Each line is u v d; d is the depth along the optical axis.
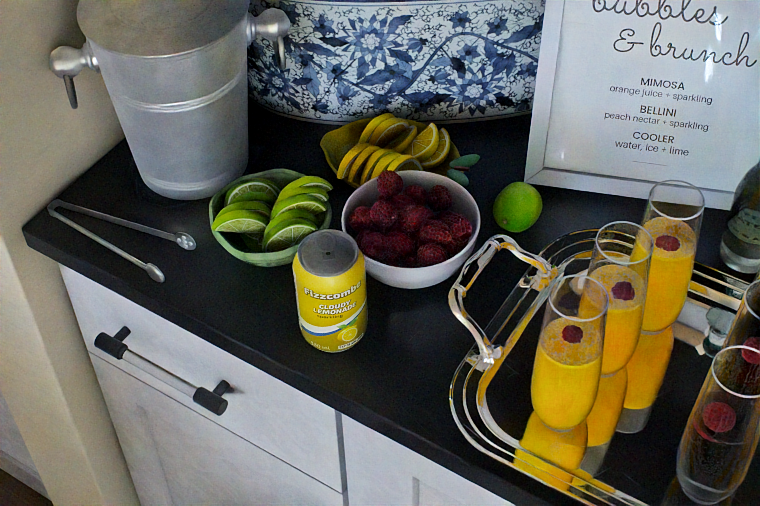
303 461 1.267
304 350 1.106
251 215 1.144
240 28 1.119
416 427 1.045
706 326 1.110
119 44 1.078
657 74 1.173
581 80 1.191
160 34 1.082
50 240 1.210
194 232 1.213
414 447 1.054
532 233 1.202
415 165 1.227
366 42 1.216
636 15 1.152
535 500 0.996
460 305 1.067
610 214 1.217
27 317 1.309
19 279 1.258
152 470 1.556
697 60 1.159
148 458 1.534
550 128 1.220
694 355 1.087
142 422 1.464
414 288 1.128
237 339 1.117
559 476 0.993
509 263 1.175
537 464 1.002
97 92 1.247
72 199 1.250
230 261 1.185
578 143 1.221
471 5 1.183
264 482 1.386
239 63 1.147
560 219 1.214
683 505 0.982
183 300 1.151
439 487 1.131
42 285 1.297
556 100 1.206
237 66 1.145
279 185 1.221
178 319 1.154
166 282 1.168
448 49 1.225
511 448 1.014
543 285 1.137
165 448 1.496
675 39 1.154
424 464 1.117
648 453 1.017
